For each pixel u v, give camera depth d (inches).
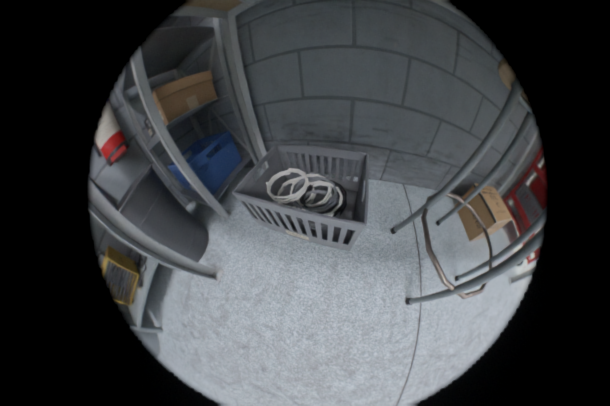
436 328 6.22
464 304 6.42
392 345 6.83
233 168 23.55
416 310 9.27
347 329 9.57
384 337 7.94
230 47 8.37
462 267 10.64
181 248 11.34
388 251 15.84
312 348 8.04
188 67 9.98
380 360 5.67
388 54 8.79
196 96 10.52
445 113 11.26
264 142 24.66
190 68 10.33
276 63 12.46
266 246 17.60
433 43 4.62
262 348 7.50
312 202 20.68
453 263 11.77
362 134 19.20
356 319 10.33
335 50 10.23
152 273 6.62
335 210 16.90
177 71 9.18
